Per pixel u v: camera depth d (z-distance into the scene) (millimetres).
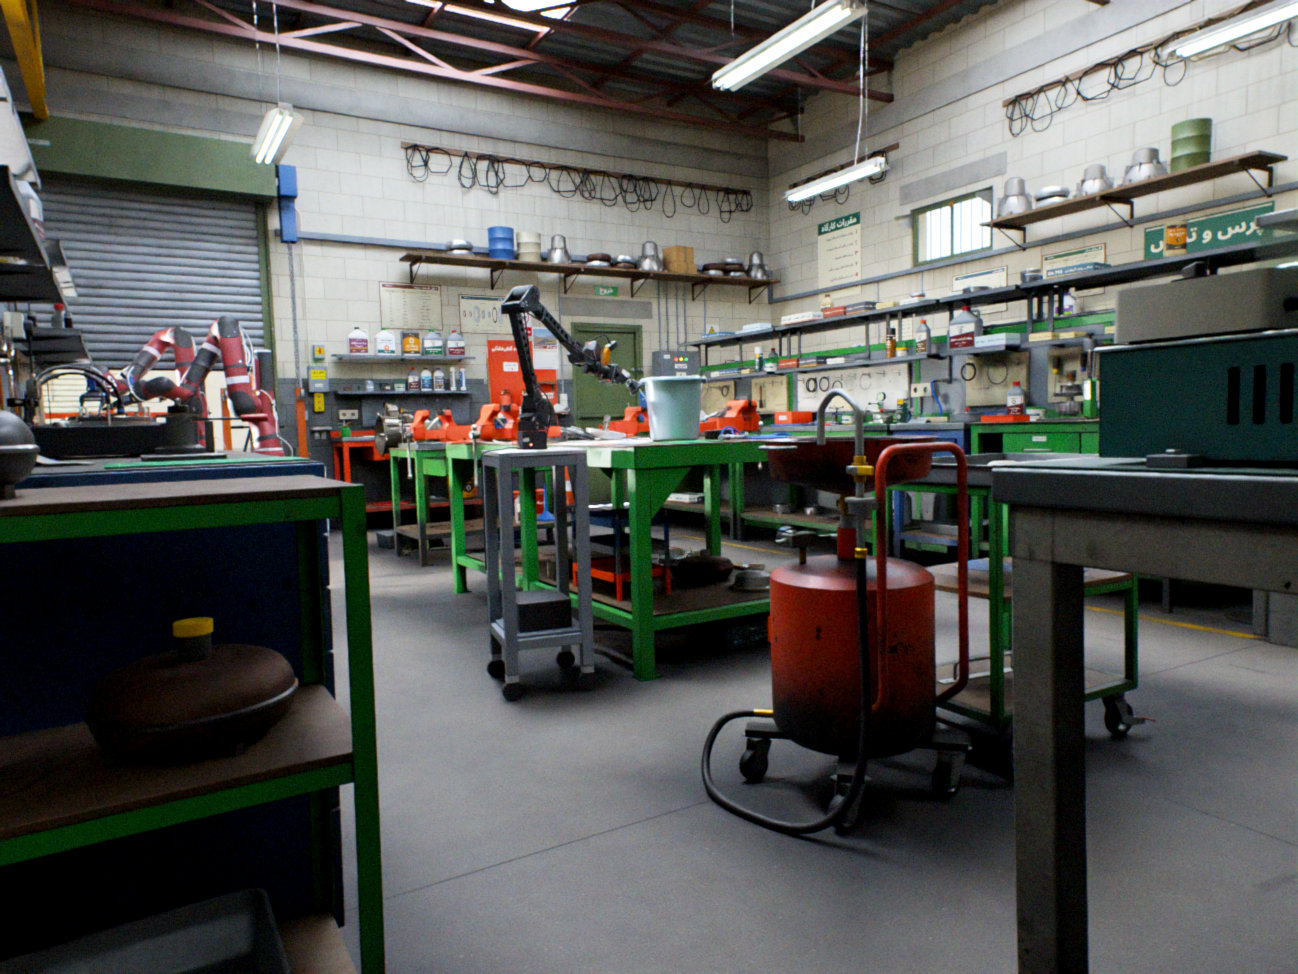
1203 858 1836
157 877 1374
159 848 1373
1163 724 2604
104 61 7422
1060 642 785
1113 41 7201
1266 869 1792
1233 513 640
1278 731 2537
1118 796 2129
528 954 1555
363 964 1138
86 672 1315
